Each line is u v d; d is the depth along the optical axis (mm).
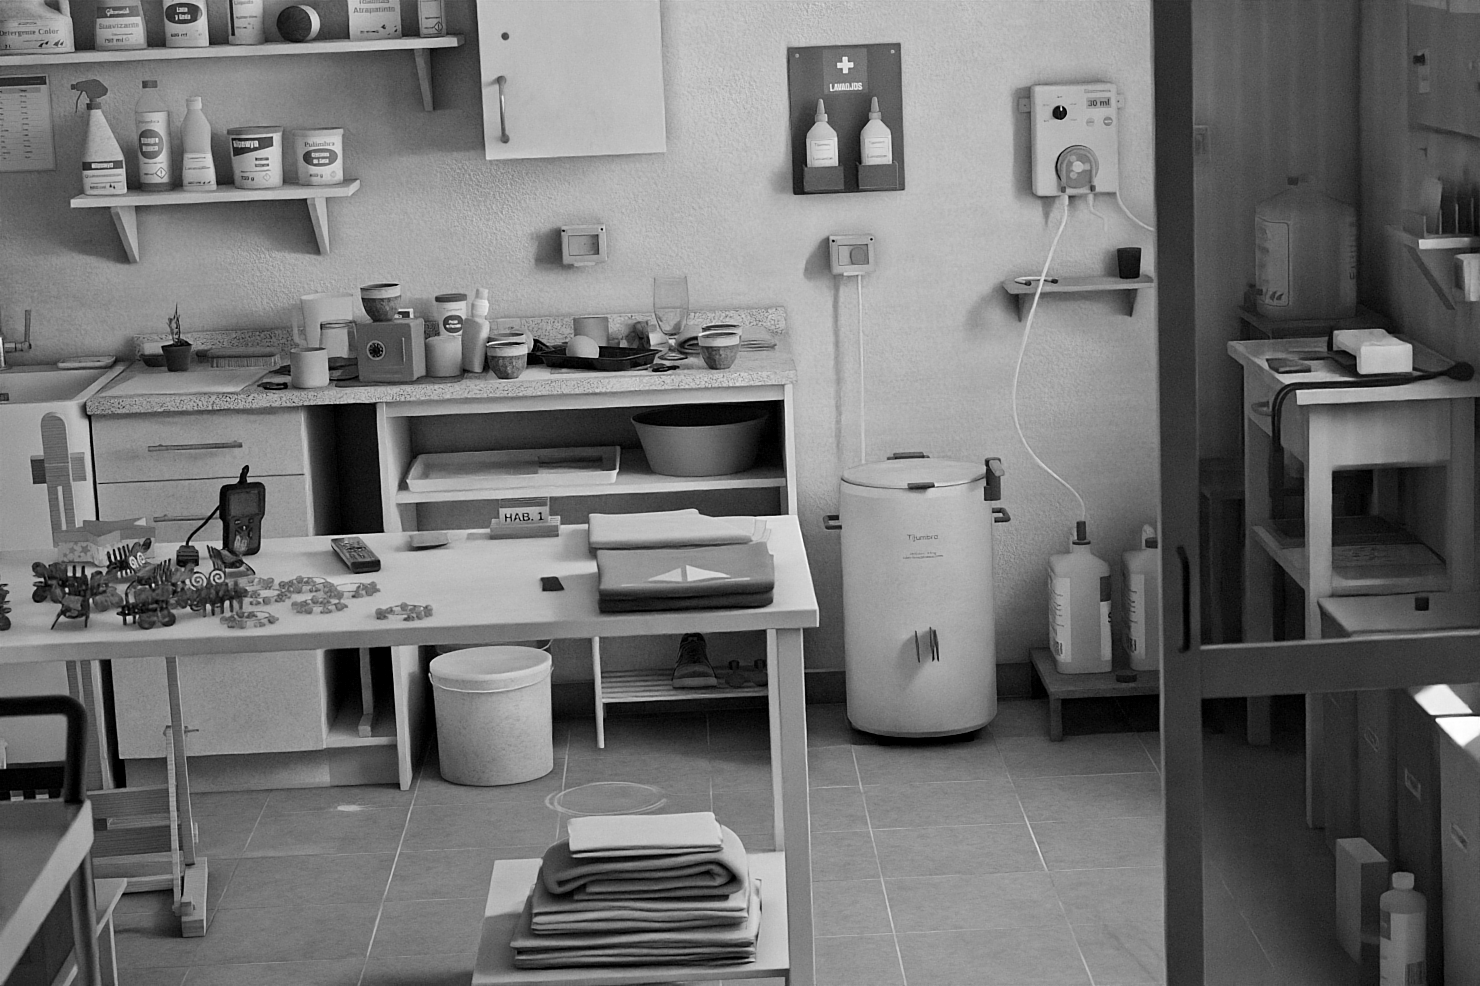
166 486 6398
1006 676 7114
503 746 6526
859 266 6857
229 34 6665
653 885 4776
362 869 5989
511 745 6531
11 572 5069
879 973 5270
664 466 6617
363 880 5917
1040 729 6822
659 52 6535
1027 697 7108
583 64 6536
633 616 4548
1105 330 6978
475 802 6425
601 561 4759
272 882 5929
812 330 6961
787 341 6804
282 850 6137
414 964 5415
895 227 6922
